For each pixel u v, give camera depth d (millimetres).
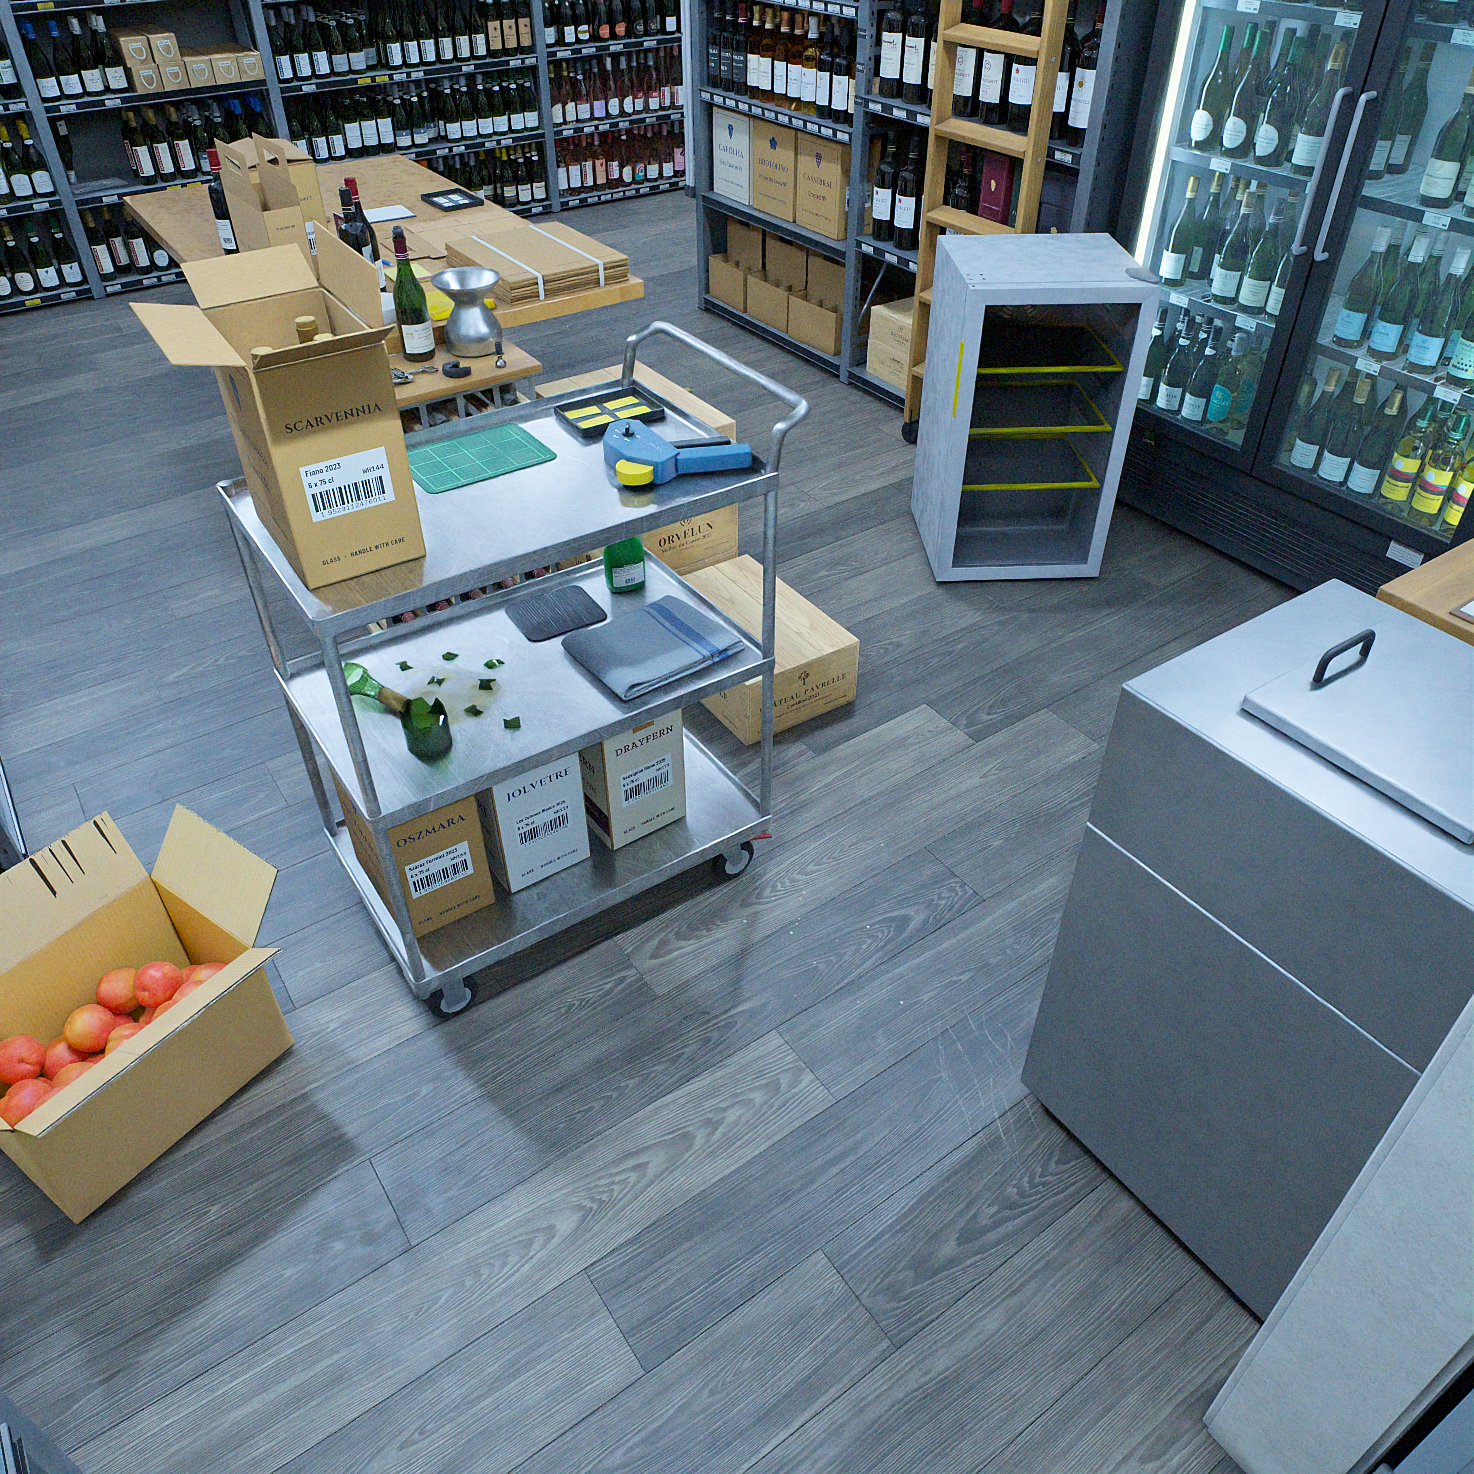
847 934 2365
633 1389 1690
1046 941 2348
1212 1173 1684
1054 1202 1913
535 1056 2141
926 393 3425
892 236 4123
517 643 2211
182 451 4121
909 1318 1768
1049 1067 1940
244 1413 1665
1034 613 3280
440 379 2783
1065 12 3027
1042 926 2379
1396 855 1243
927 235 3678
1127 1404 1669
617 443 1941
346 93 5562
